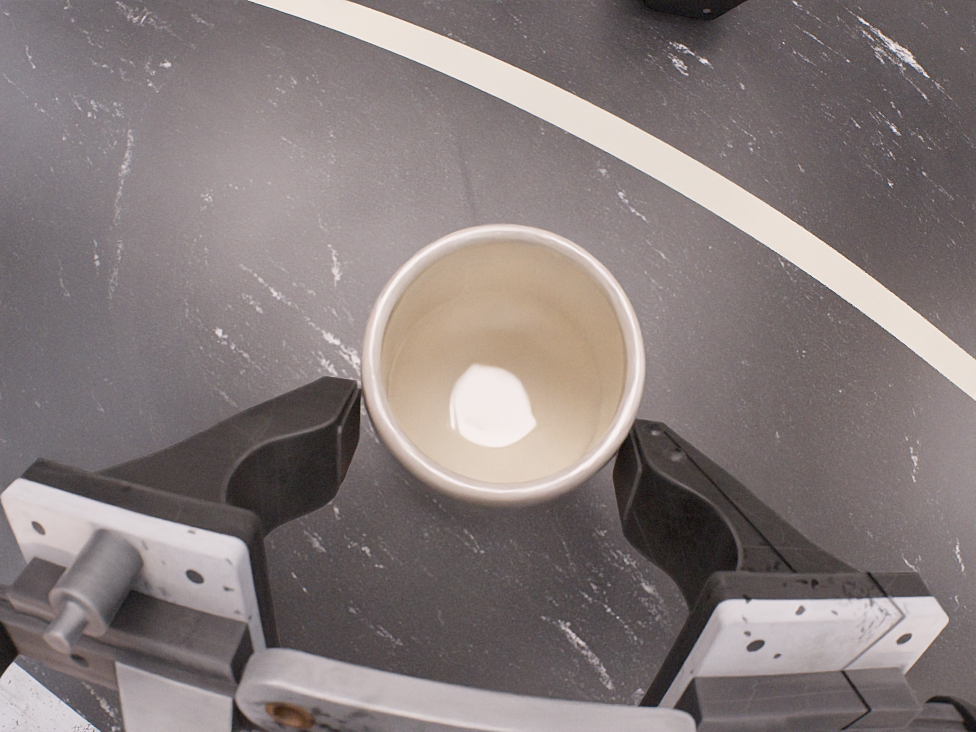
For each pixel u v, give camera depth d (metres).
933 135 0.237
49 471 0.079
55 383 0.206
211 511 0.080
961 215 0.229
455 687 0.061
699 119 0.232
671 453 0.129
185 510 0.079
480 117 0.229
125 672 0.071
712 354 0.213
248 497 0.113
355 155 0.225
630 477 0.134
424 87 0.232
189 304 0.213
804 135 0.233
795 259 0.221
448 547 0.199
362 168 0.224
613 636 0.194
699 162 0.228
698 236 0.221
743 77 0.238
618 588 0.197
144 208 0.220
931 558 0.199
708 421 0.208
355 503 0.201
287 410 0.127
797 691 0.075
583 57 0.236
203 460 0.105
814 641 0.075
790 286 0.219
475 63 0.234
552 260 0.141
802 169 0.229
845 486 0.204
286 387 0.208
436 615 0.194
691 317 0.215
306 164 0.224
